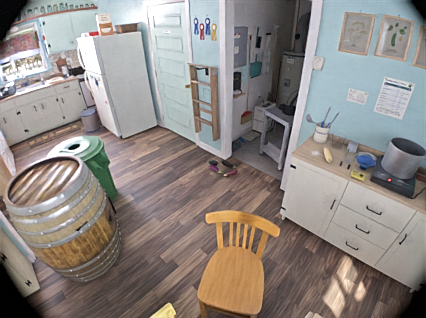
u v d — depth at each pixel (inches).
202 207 93.56
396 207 51.38
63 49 152.94
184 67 116.27
